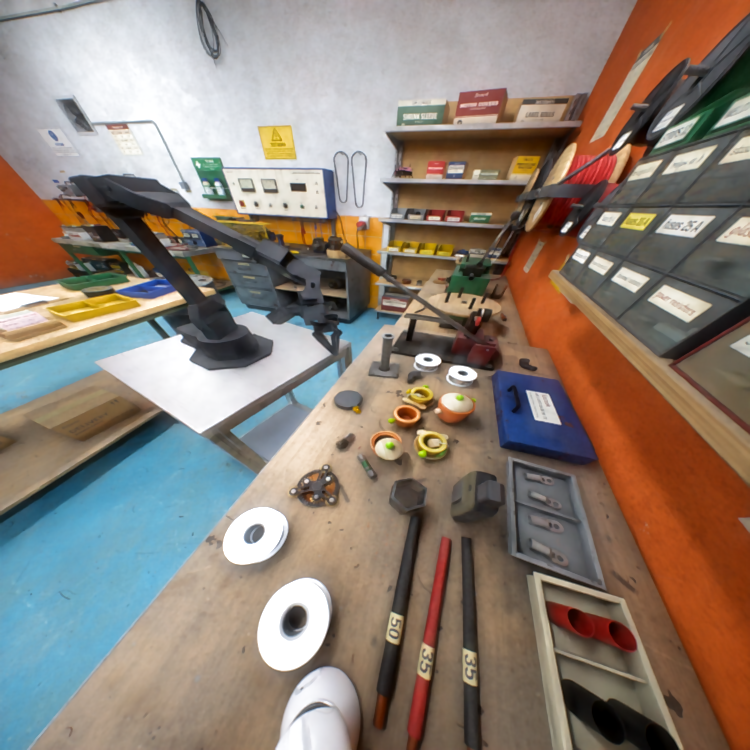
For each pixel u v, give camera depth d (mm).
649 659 248
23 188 3090
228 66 1725
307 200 2114
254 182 2124
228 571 295
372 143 1825
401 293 2634
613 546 331
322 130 1850
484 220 1794
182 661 237
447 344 776
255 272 2407
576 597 283
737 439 154
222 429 472
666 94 447
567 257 915
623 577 303
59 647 703
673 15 763
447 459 435
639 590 293
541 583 293
